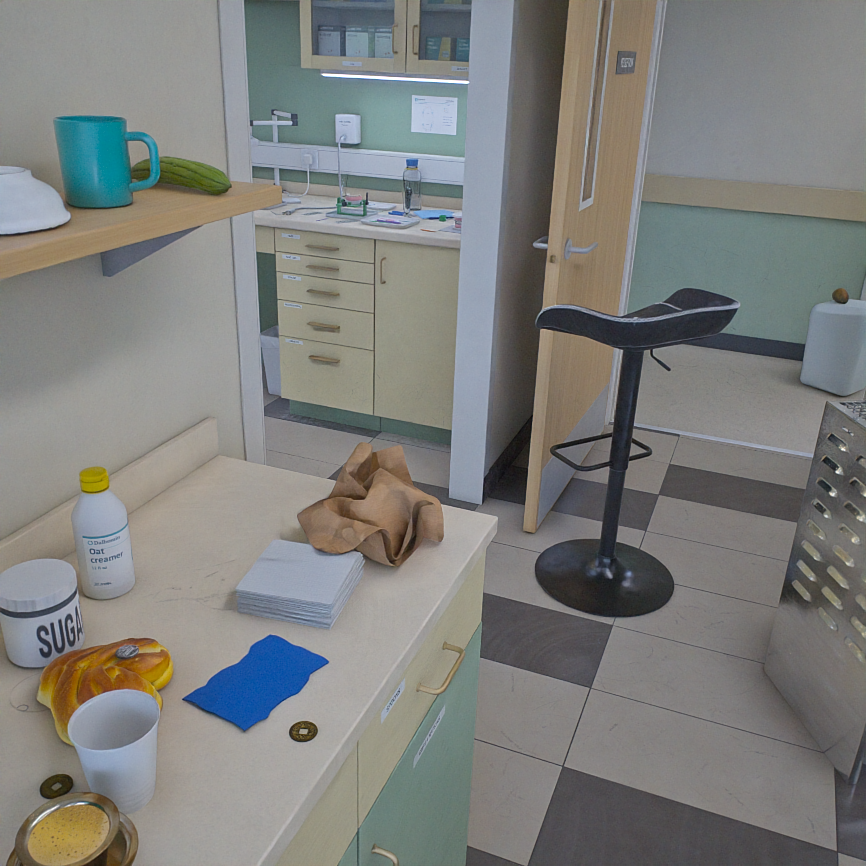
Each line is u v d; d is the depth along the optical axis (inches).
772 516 128.41
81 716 31.96
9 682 38.31
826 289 187.62
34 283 43.04
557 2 118.97
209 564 47.43
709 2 176.06
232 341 60.20
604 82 107.73
